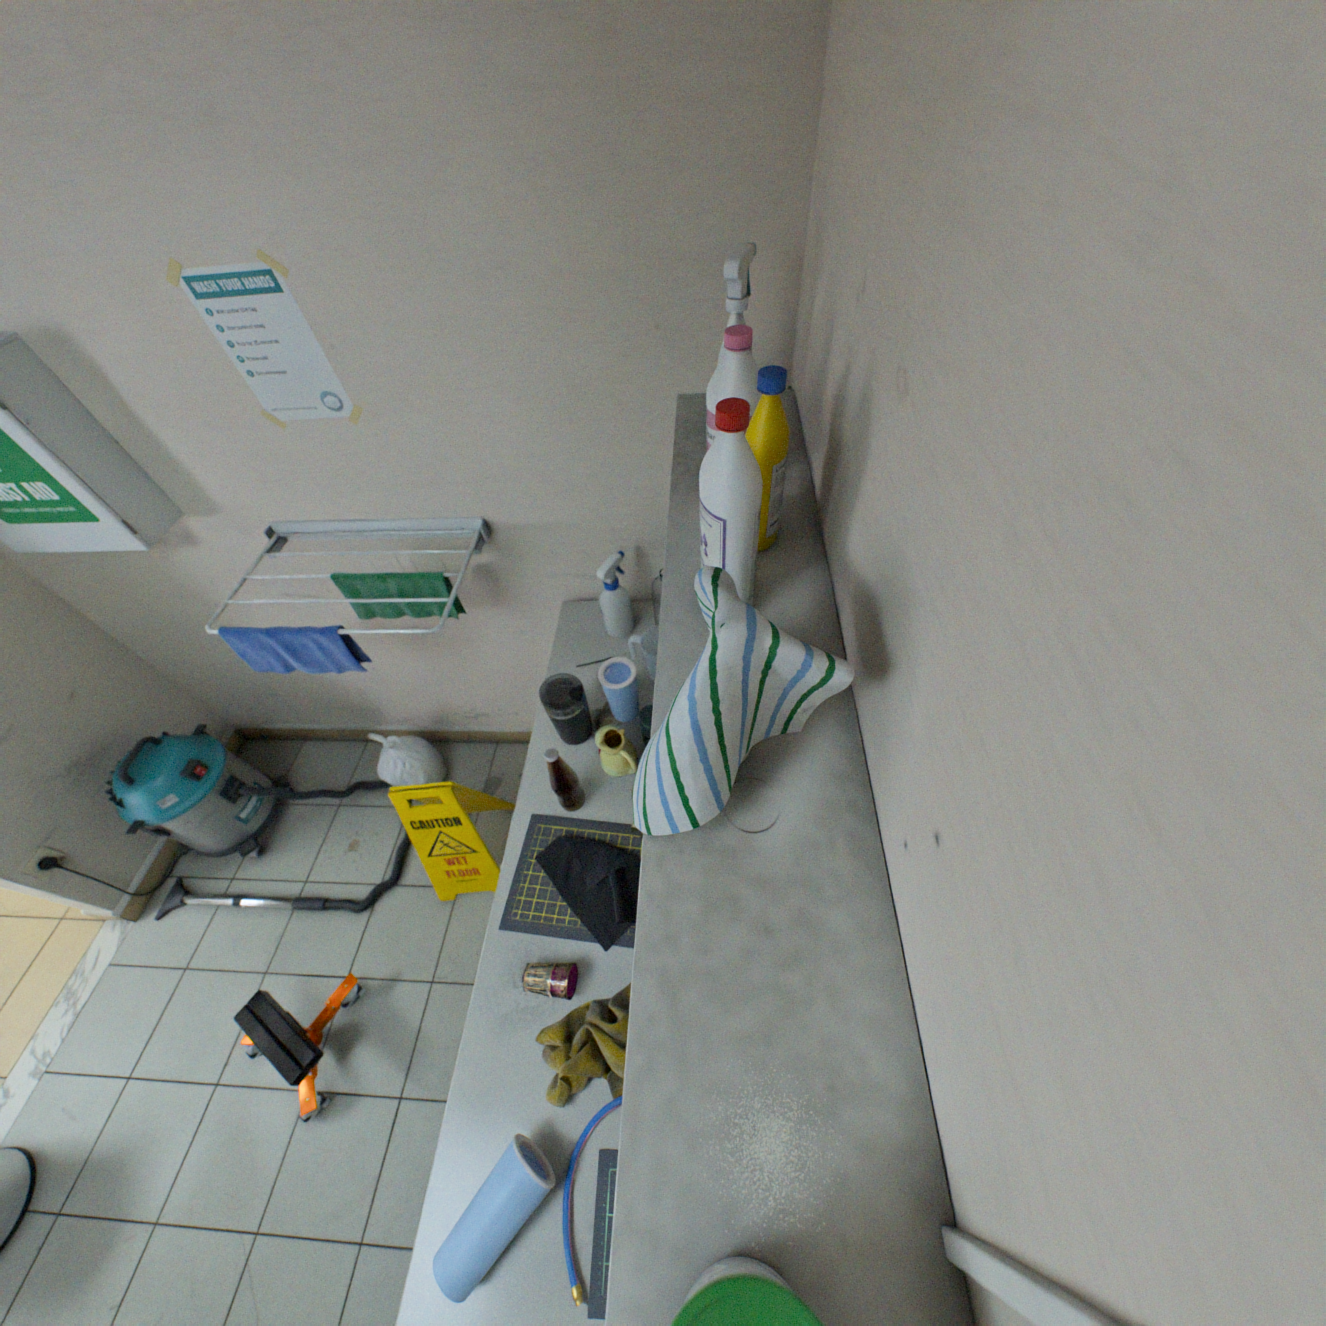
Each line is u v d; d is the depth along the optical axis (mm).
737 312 854
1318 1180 149
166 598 1765
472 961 1852
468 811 2111
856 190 620
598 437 1239
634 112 819
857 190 616
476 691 2103
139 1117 1651
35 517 1317
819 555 780
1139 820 211
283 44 783
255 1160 1571
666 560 795
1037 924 277
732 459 547
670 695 648
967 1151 353
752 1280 292
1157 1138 202
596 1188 848
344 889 2031
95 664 1884
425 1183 1516
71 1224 1514
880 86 532
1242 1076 170
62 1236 1500
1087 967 240
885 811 519
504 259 976
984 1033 331
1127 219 216
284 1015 1593
